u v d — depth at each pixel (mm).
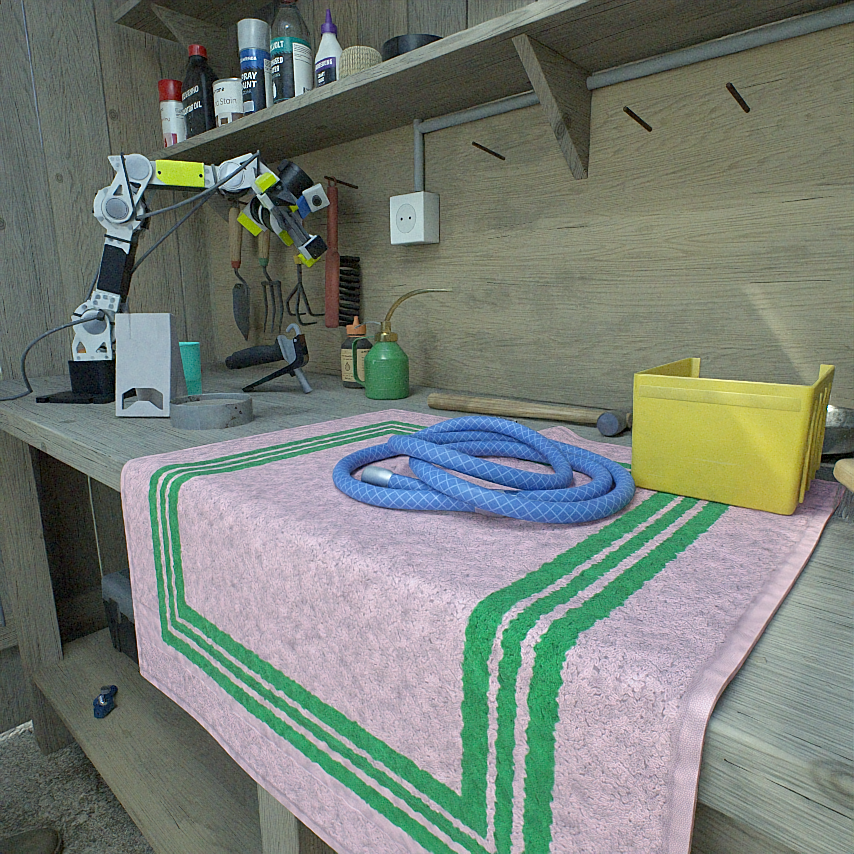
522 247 953
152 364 849
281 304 1326
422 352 1139
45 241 1347
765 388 431
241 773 1042
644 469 501
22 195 1303
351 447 660
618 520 437
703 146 752
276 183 944
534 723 287
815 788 212
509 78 847
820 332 701
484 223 994
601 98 828
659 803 247
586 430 756
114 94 1410
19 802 1250
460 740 326
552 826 290
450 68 809
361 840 409
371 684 373
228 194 1049
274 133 1117
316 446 666
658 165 792
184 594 548
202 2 1264
